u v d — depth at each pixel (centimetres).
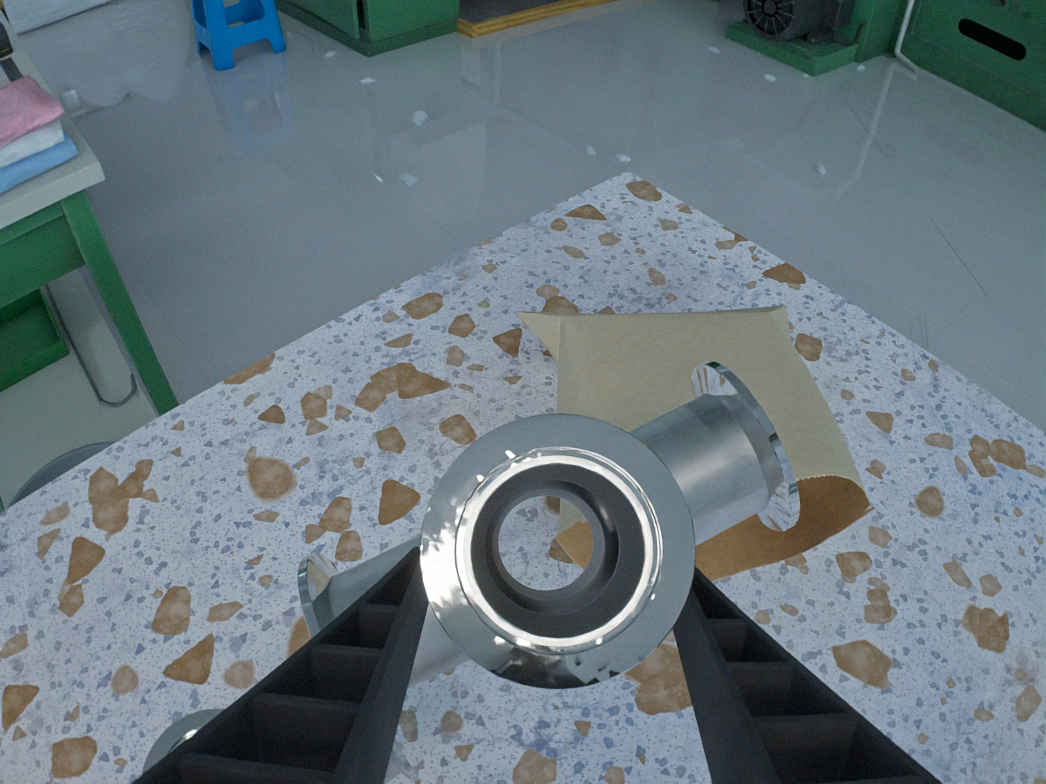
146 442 48.9
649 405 43.7
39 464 129.4
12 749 33.9
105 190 226.4
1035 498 47.8
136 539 43.7
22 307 157.5
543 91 275.0
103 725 35.6
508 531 45.5
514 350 56.0
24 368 142.9
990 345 187.5
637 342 48.4
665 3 354.8
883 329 59.3
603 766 36.0
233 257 201.4
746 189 232.6
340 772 8.6
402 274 197.4
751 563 43.6
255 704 10.1
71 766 33.8
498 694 38.5
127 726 35.8
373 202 220.4
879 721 37.4
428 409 51.8
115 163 238.4
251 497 46.4
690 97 277.2
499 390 53.2
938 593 42.8
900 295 199.7
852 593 42.9
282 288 192.6
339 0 285.6
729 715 10.8
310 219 214.0
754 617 41.9
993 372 180.3
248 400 51.9
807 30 291.0
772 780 8.8
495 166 235.8
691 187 231.6
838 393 54.1
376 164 235.5
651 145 249.0
